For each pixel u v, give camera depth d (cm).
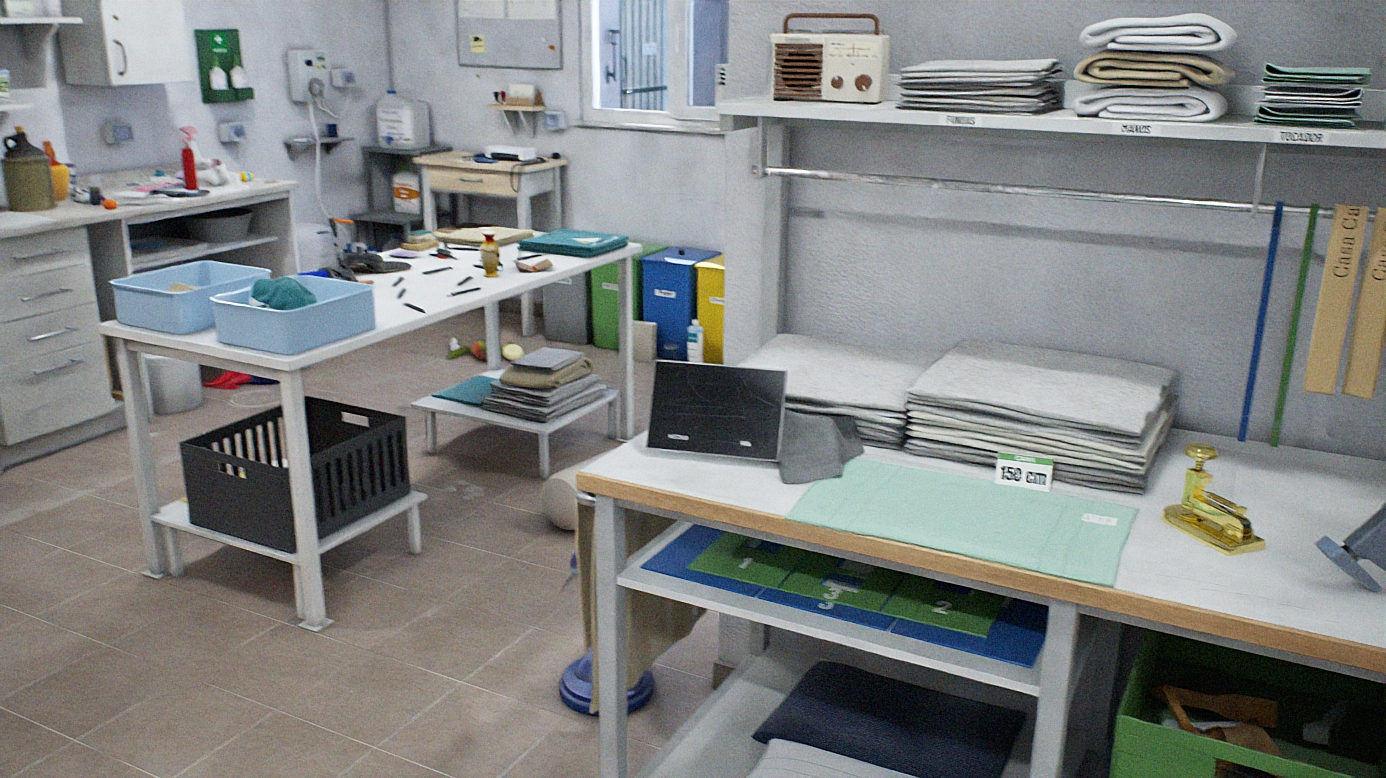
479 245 445.1
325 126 628.2
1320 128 181.5
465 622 333.8
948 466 207.9
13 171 450.8
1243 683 227.6
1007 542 177.5
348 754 274.8
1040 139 221.4
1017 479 198.0
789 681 269.0
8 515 401.9
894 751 240.0
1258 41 205.0
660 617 251.0
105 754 274.4
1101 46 194.3
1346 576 168.3
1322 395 215.3
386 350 596.2
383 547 379.7
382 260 398.1
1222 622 157.5
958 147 234.9
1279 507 191.5
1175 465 208.9
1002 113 202.1
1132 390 207.4
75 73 491.1
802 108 216.8
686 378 210.8
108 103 514.8
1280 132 180.8
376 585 354.8
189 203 486.4
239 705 293.7
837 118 214.1
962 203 237.6
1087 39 193.3
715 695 266.6
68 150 501.7
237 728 284.4
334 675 307.1
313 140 608.6
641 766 271.0
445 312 354.1
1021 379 212.1
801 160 251.7
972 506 190.3
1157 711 218.4
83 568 364.5
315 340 312.1
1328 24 199.4
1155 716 216.8
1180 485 200.1
